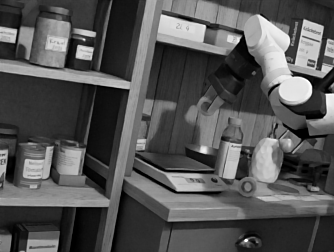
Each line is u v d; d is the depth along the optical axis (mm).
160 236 1230
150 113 1710
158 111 1725
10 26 1260
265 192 1538
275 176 1692
